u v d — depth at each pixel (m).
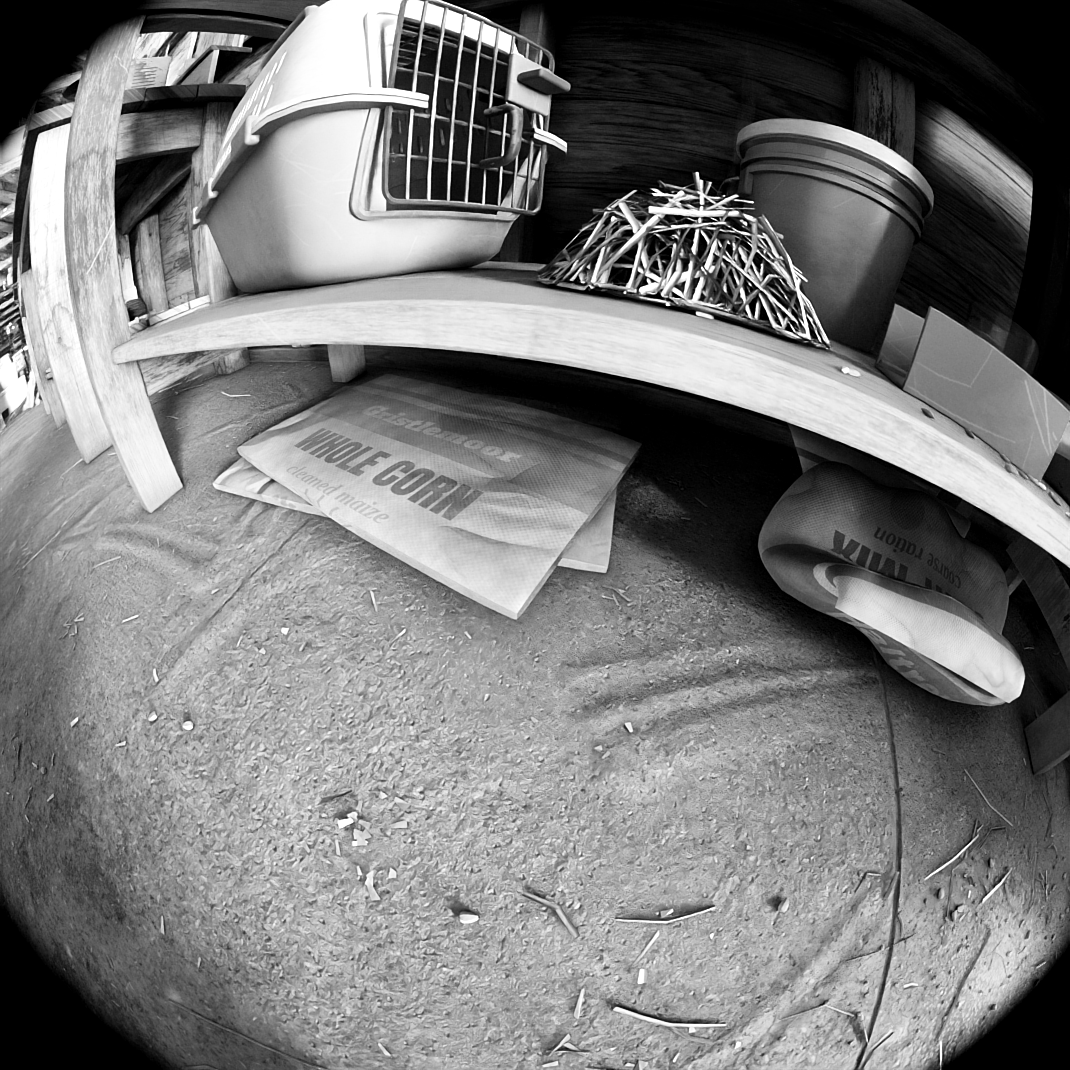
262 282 0.260
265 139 0.112
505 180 0.298
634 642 0.294
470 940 0.126
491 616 0.304
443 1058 0.057
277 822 0.156
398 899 0.139
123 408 0.269
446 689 0.251
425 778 0.201
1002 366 0.084
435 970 0.107
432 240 0.240
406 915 0.132
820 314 0.264
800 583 0.289
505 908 0.144
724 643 0.296
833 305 0.251
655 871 0.163
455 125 0.270
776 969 0.096
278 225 0.177
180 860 0.106
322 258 0.198
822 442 0.468
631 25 0.249
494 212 0.318
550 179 0.517
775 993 0.081
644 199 0.147
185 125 0.254
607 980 0.109
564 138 0.455
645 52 0.290
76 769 0.103
